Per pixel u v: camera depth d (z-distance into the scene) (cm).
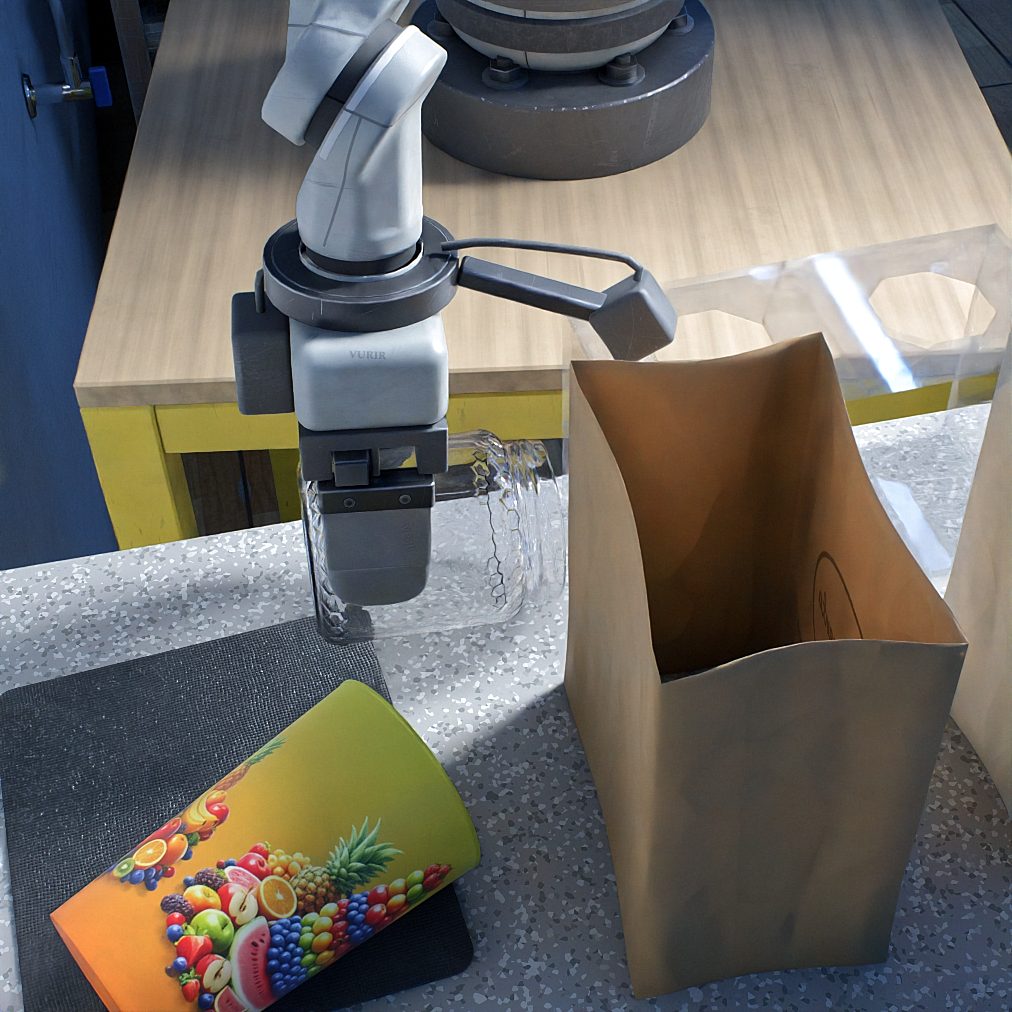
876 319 79.2
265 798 52.3
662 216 86.0
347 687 55.8
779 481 58.4
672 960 53.9
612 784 58.9
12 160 147.8
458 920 57.2
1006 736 60.0
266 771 53.2
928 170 88.6
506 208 86.8
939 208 85.9
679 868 50.1
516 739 63.1
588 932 56.9
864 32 99.8
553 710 64.1
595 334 78.9
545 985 55.5
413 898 54.0
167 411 78.6
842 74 96.2
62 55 165.4
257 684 65.2
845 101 94.0
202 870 50.8
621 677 54.5
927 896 57.6
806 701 46.0
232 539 71.3
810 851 51.5
